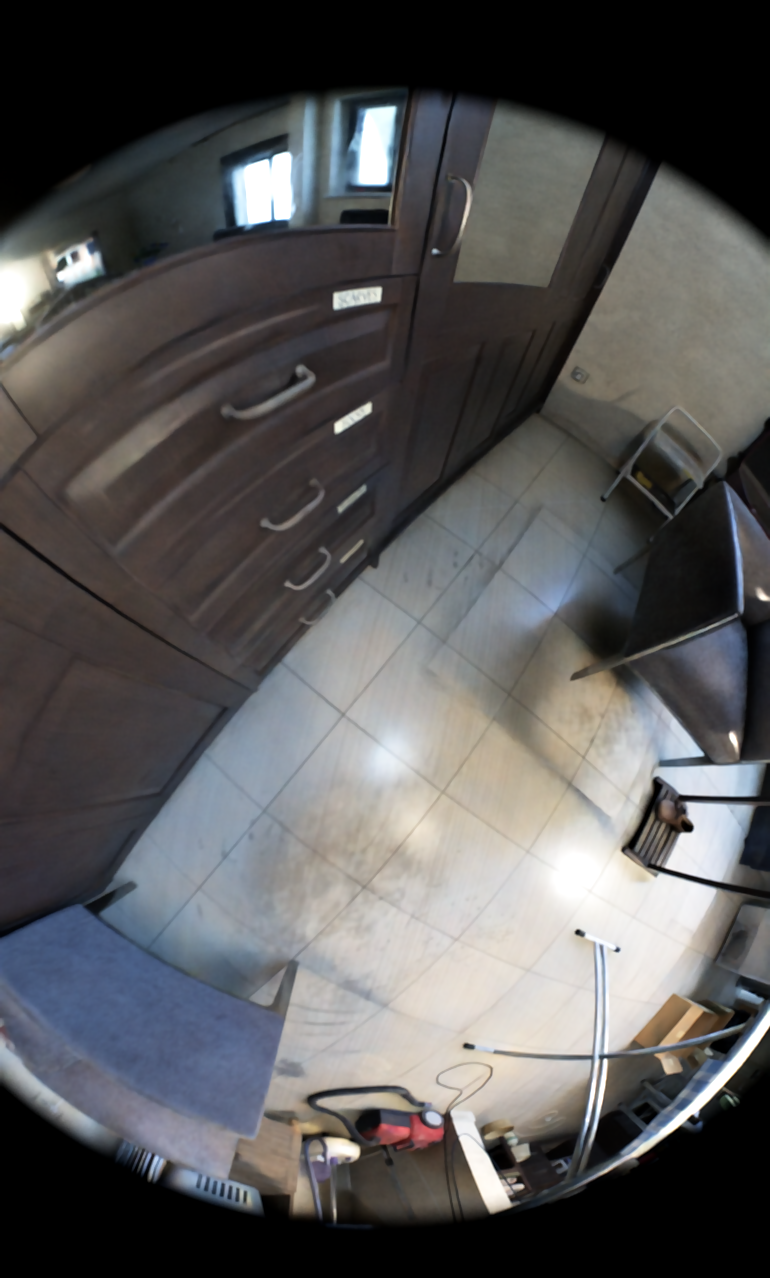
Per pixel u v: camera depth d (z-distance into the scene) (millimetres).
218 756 939
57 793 341
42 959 220
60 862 398
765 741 526
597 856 930
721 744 668
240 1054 294
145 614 368
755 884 847
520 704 1065
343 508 651
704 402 756
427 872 895
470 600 1150
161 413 209
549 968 789
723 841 948
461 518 1249
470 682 1070
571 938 830
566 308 694
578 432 1509
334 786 950
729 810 998
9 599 167
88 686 332
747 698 654
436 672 1070
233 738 959
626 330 764
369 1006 726
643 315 621
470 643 1107
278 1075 543
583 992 738
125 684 411
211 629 538
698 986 639
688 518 738
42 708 268
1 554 139
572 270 456
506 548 1230
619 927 837
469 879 895
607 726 1069
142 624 373
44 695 259
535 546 1250
